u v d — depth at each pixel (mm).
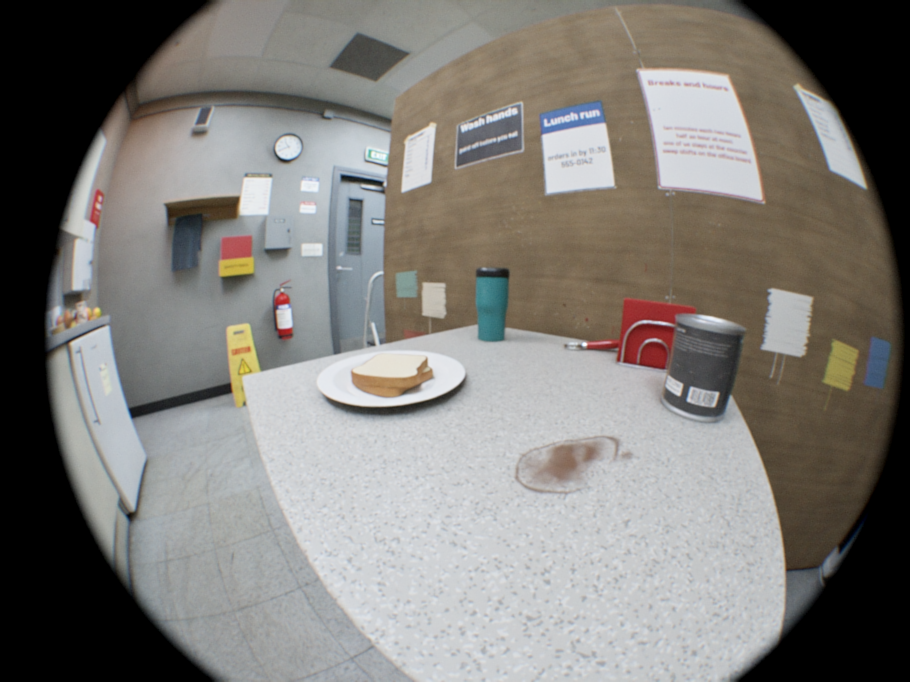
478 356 519
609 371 434
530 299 785
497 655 58
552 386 376
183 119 616
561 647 58
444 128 869
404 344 598
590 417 284
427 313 1099
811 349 259
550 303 745
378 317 2928
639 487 165
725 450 178
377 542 125
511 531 140
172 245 994
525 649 60
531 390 363
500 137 728
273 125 1404
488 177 794
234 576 360
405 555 118
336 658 246
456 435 254
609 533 128
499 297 607
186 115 619
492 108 716
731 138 297
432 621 77
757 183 293
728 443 187
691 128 364
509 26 957
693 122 352
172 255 1016
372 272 2763
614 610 72
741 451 167
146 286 884
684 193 441
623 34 334
